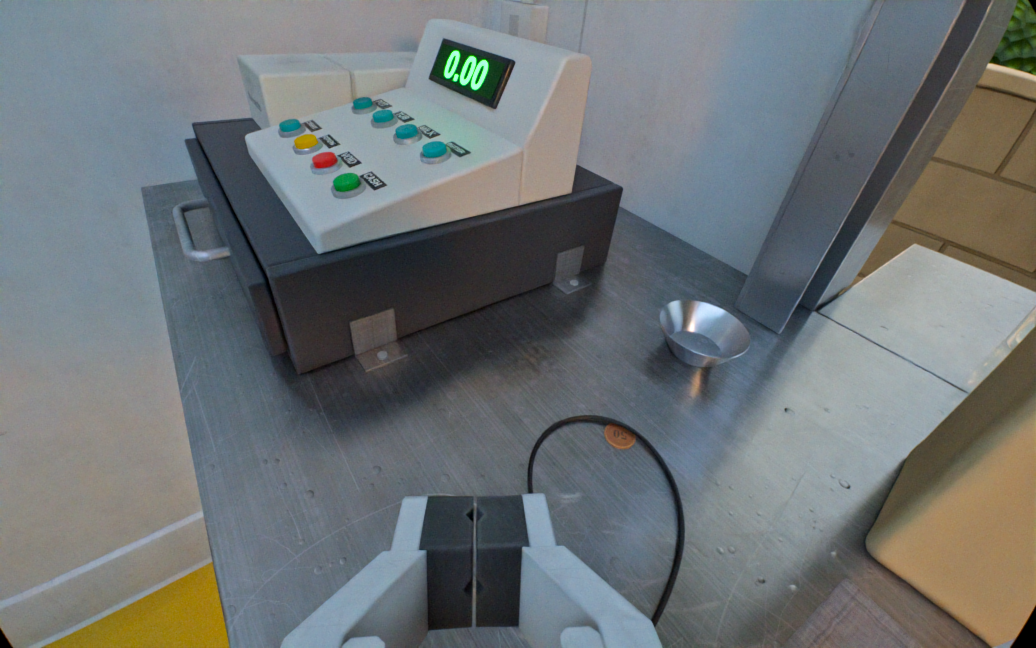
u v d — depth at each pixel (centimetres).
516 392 37.9
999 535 23.2
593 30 64.7
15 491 78.4
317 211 34.7
